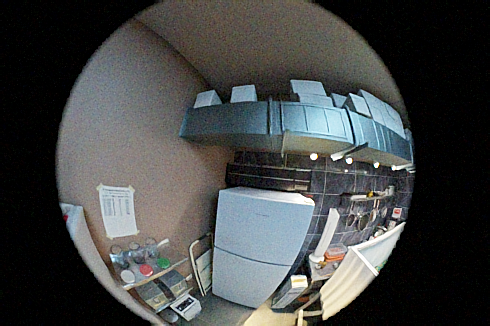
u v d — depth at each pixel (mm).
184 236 686
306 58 340
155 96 400
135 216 340
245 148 1352
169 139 570
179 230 645
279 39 270
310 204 525
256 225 646
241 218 697
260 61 509
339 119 325
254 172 1206
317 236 884
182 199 702
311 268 538
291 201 611
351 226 636
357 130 268
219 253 715
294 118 437
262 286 481
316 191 1028
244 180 1241
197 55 462
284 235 554
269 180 1124
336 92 485
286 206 590
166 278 294
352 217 637
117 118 230
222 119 569
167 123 533
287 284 511
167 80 430
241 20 169
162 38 195
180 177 684
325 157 1027
